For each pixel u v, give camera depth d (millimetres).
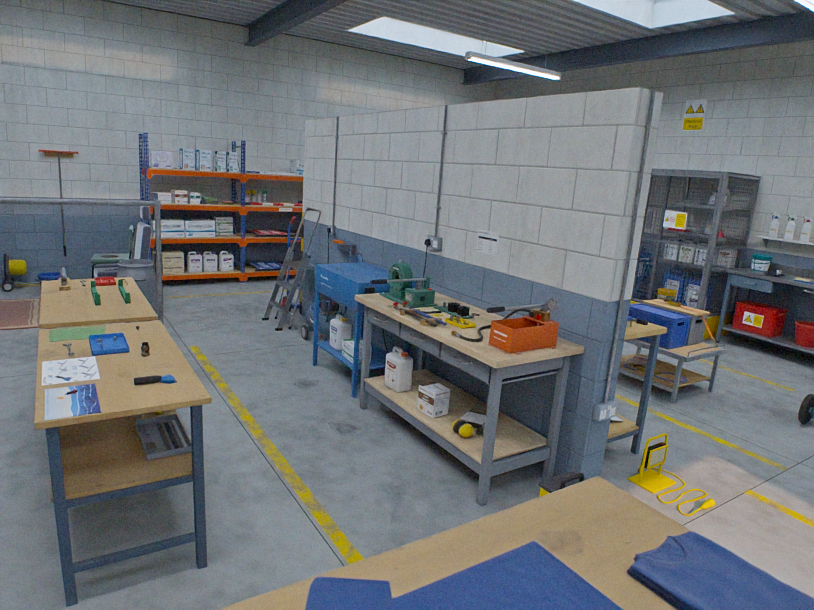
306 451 3404
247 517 2719
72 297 3486
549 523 1511
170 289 7317
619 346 3046
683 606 1193
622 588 1275
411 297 3664
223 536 2564
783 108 6292
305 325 5577
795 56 6138
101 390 2148
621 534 1480
